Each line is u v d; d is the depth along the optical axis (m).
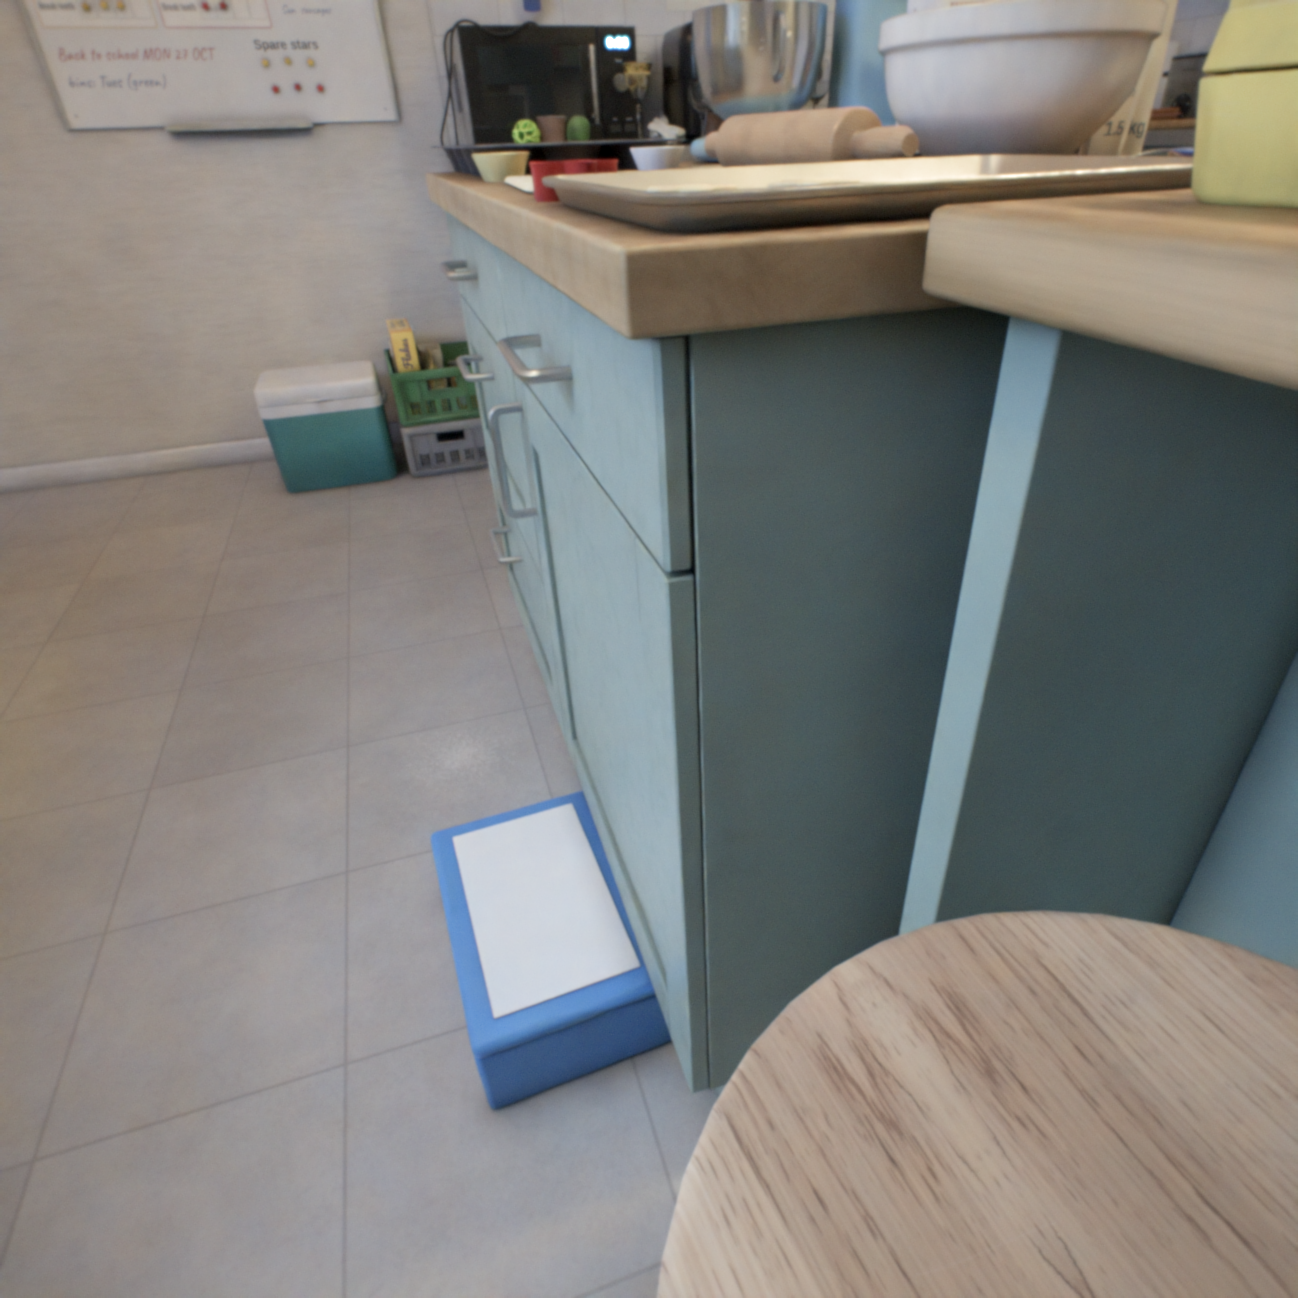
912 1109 0.287
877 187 0.395
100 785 1.435
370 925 1.161
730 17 1.140
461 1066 0.979
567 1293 0.783
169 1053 1.004
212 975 1.098
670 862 0.644
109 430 2.722
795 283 0.388
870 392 0.454
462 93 2.303
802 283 0.389
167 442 2.796
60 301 2.505
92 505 2.580
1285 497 0.470
